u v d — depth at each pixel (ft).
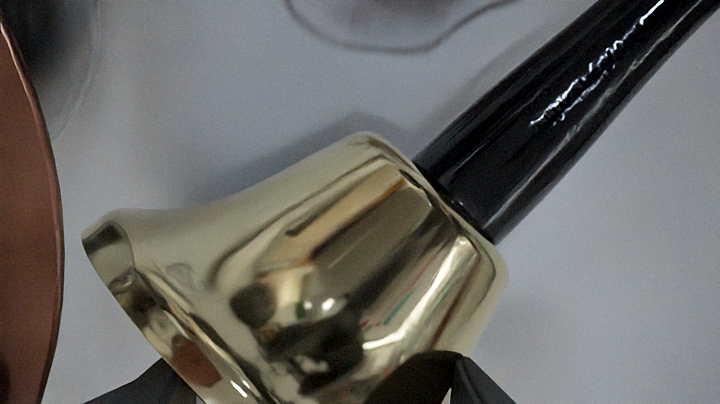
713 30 0.879
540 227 0.919
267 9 0.885
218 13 0.886
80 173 0.919
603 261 0.924
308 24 0.887
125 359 0.954
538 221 0.918
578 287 0.929
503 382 0.950
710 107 0.893
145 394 0.668
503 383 0.950
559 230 0.919
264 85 0.898
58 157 0.916
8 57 0.437
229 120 0.906
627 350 0.941
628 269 0.925
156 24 0.890
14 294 0.460
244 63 0.895
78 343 0.952
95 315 0.946
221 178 0.916
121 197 0.922
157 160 0.914
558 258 0.924
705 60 0.884
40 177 0.448
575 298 0.932
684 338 0.937
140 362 0.954
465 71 0.892
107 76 0.900
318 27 0.887
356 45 0.889
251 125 0.906
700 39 0.881
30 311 0.461
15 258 0.456
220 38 0.891
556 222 0.917
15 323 0.463
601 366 0.945
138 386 0.680
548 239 0.921
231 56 0.894
